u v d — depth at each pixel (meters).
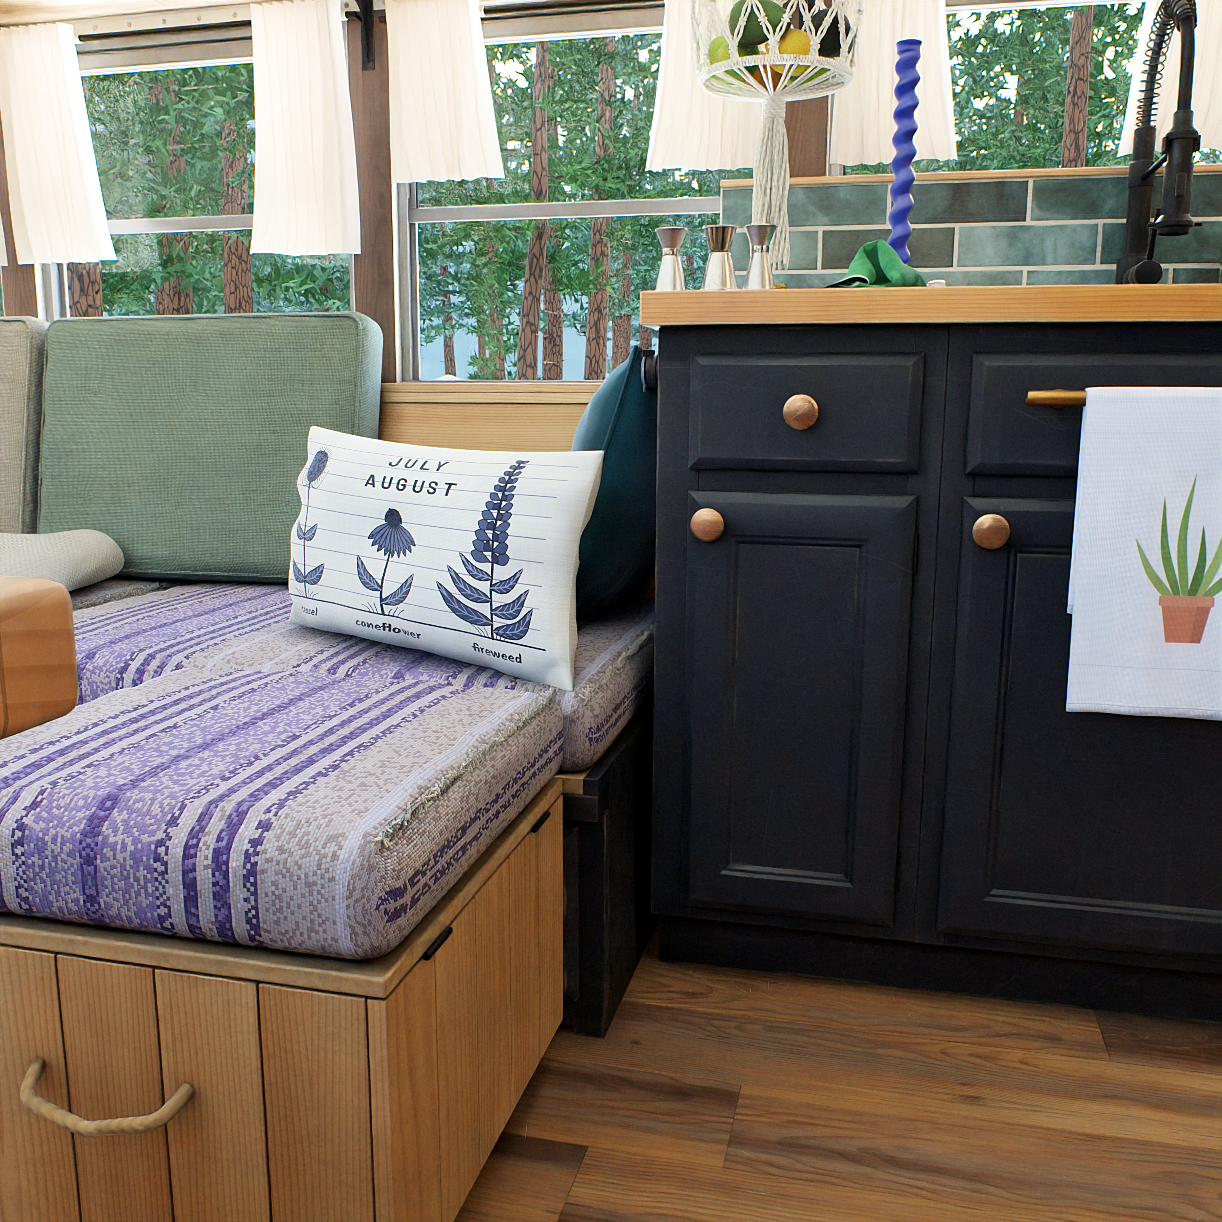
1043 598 1.331
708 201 1.980
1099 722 1.341
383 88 2.031
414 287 2.145
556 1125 1.237
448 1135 0.978
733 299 1.327
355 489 1.432
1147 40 1.694
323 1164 0.875
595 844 1.364
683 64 1.865
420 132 1.985
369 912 0.823
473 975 1.022
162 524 2.003
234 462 1.967
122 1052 0.902
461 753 1.031
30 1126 0.940
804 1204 1.115
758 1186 1.141
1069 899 1.382
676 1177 1.154
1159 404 1.201
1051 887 1.388
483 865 1.040
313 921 0.830
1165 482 1.212
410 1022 0.883
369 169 2.063
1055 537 1.308
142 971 0.883
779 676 1.422
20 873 0.886
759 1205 1.113
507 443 1.998
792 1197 1.125
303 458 1.941
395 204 2.074
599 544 1.582
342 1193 0.876
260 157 2.061
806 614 1.400
